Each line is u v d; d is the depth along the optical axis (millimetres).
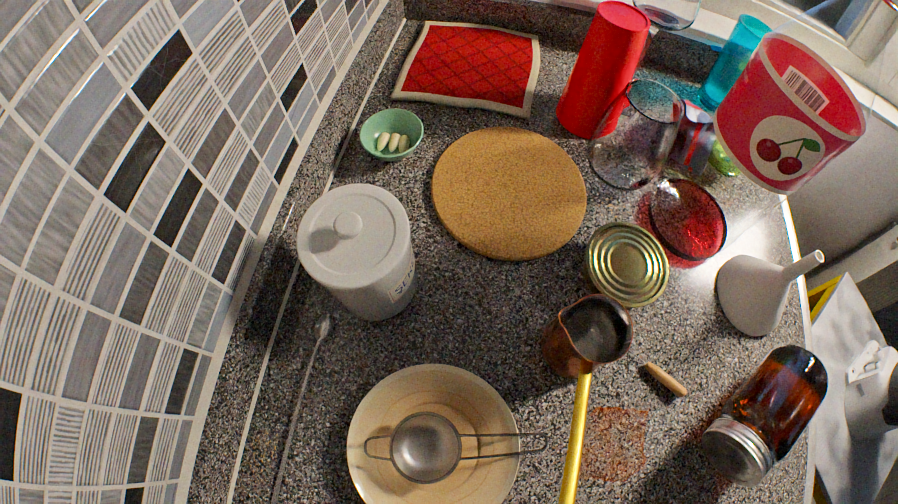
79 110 131
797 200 762
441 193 416
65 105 121
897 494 785
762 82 216
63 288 136
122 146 166
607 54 361
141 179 186
